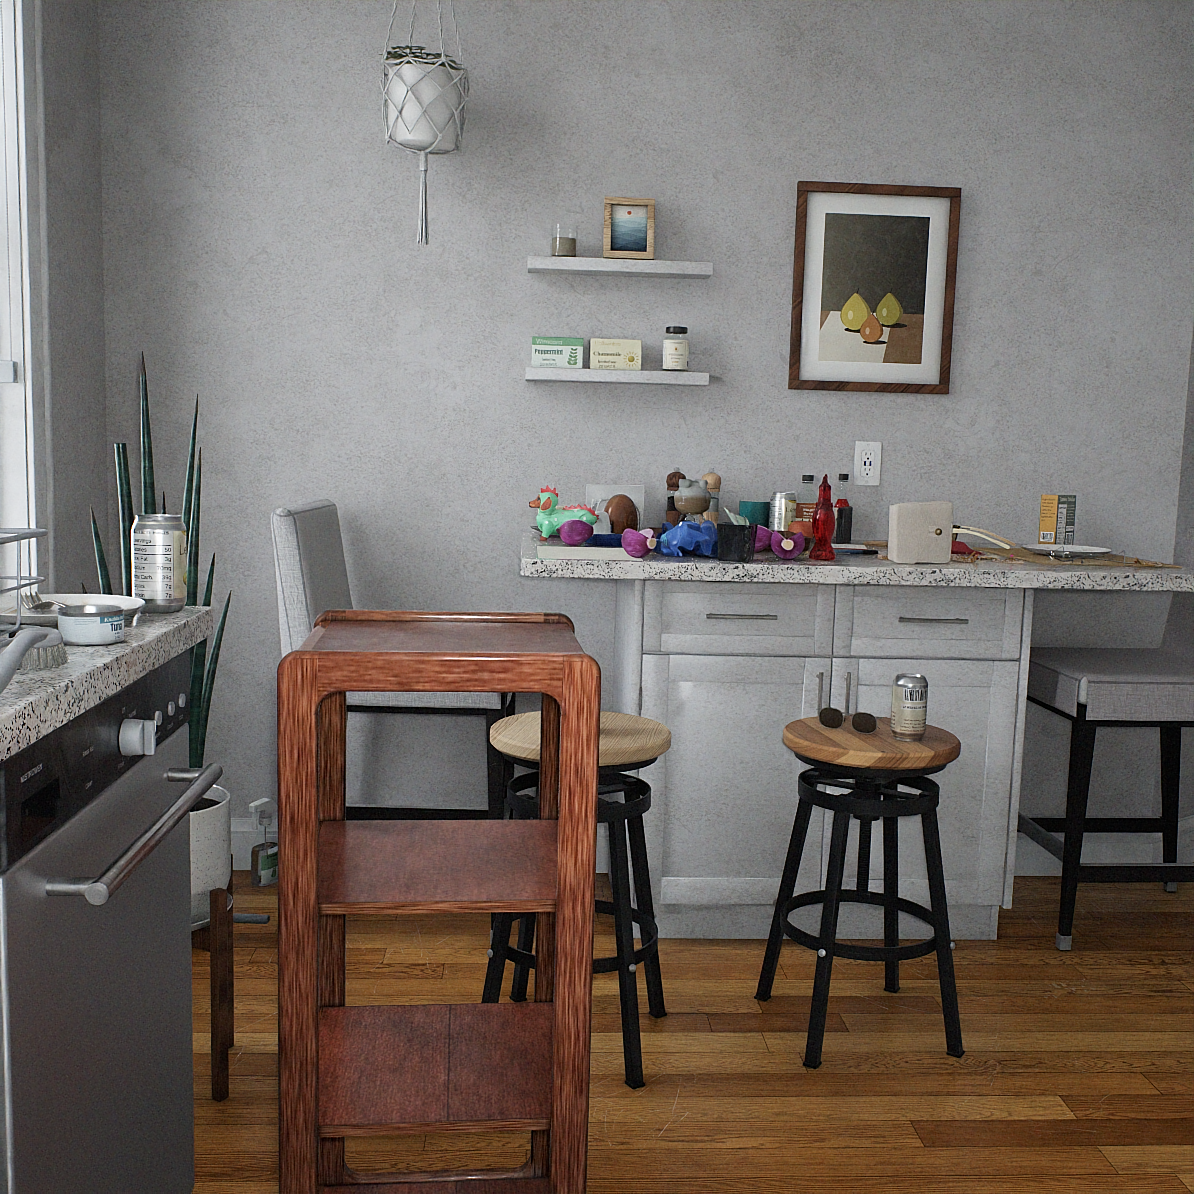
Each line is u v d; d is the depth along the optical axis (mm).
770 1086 2289
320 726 1793
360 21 3107
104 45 3077
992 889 2922
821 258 3237
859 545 3108
